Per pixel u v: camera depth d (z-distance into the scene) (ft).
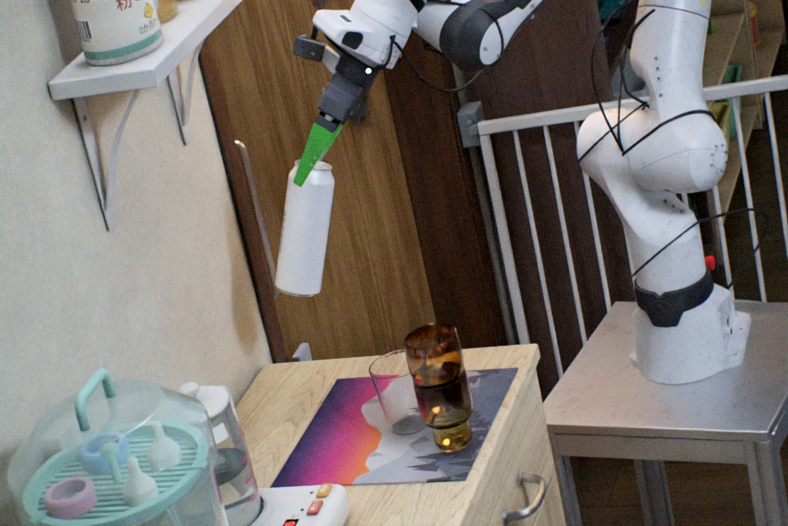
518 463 9.056
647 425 9.830
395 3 8.884
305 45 9.015
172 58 8.105
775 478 9.616
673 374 10.124
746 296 15.781
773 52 19.970
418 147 13.249
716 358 10.123
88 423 7.142
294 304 14.461
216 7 8.547
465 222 13.370
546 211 13.597
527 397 9.269
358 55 8.964
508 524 8.845
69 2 8.347
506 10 8.989
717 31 18.045
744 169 12.797
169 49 8.122
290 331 14.564
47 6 8.170
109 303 8.485
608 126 9.697
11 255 7.762
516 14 9.065
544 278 13.397
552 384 14.123
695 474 13.599
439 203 13.370
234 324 9.664
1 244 7.698
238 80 13.864
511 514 8.770
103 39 8.073
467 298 13.597
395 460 8.704
